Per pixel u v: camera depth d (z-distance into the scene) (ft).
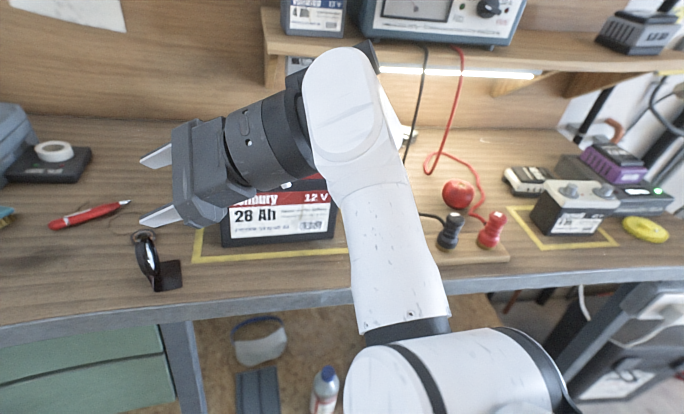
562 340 4.716
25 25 2.574
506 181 2.998
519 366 0.820
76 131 2.783
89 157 2.538
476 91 3.491
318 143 1.031
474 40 2.463
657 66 2.793
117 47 2.700
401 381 0.688
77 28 2.605
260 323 4.279
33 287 1.800
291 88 1.297
